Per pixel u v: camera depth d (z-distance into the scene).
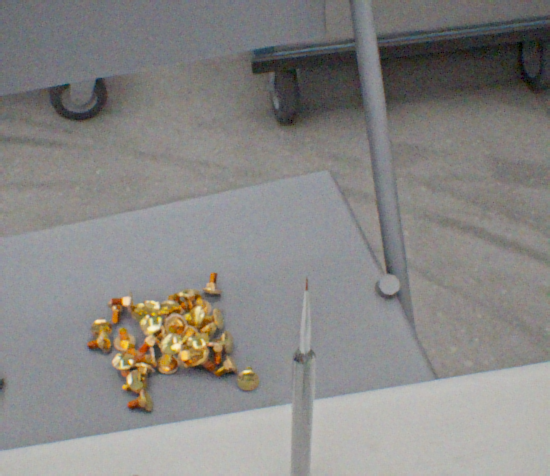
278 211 1.070
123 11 0.945
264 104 1.894
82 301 0.987
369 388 0.916
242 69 1.967
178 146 1.815
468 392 0.554
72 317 0.973
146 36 0.964
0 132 1.842
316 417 0.543
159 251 1.031
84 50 0.954
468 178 1.756
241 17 0.981
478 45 1.718
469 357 1.496
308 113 1.876
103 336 0.936
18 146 1.816
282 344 0.950
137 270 1.014
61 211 1.705
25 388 0.917
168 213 1.068
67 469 0.522
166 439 0.534
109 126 1.853
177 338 0.914
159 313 0.951
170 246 1.036
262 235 1.046
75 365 0.935
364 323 0.967
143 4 0.946
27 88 0.958
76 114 1.851
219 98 1.907
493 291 1.582
